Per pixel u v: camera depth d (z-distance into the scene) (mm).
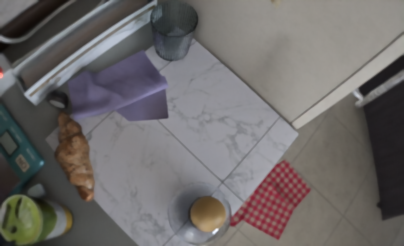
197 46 566
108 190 446
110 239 420
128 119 490
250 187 491
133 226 434
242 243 1304
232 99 540
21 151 416
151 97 511
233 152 506
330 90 401
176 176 475
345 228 1415
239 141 515
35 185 403
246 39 461
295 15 349
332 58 355
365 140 1623
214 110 526
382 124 1407
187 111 516
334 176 1505
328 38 337
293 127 550
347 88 374
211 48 558
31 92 427
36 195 397
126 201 446
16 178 394
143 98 508
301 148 1524
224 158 500
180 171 479
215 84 544
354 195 1489
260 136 526
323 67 380
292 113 517
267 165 510
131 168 465
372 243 1410
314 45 363
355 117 1663
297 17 350
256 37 439
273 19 384
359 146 1600
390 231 1454
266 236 1335
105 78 505
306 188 1452
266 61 465
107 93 481
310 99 451
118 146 473
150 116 500
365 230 1430
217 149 503
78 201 430
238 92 547
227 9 438
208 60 559
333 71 371
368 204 1486
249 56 489
